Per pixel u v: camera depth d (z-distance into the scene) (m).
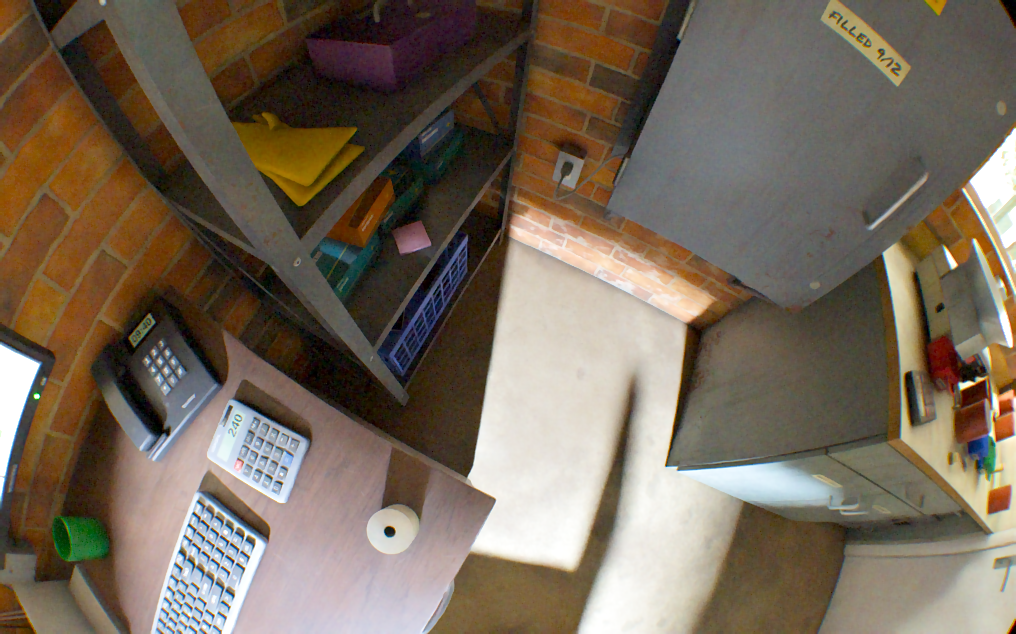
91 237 0.335
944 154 0.178
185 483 0.398
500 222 1.360
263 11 0.409
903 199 0.273
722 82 0.392
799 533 0.982
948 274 0.309
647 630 0.882
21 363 0.213
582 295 1.383
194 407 0.427
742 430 0.793
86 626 0.213
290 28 0.485
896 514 0.455
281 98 0.501
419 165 0.853
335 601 0.357
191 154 0.210
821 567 0.897
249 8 0.381
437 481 0.431
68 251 0.300
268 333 0.905
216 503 0.383
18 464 0.202
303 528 0.394
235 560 0.352
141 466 0.397
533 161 1.070
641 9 0.520
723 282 1.061
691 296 1.209
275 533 0.387
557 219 1.250
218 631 0.297
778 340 0.789
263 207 0.298
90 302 0.369
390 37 0.429
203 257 0.593
